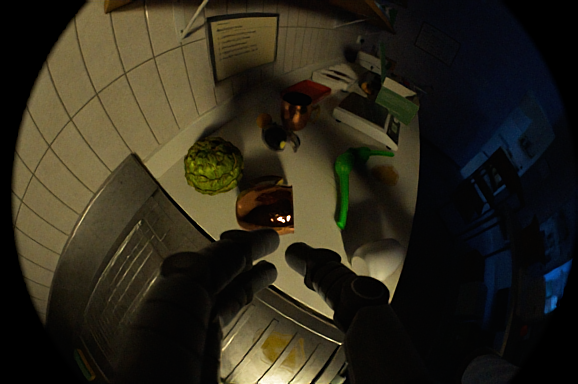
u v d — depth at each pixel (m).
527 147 0.999
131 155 0.242
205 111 0.391
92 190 0.177
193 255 0.066
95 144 0.153
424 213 1.460
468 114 1.377
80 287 0.131
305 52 0.592
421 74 1.504
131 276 0.234
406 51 1.390
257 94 0.510
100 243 0.209
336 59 0.850
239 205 0.255
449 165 2.035
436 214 1.476
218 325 0.065
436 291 1.037
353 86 0.753
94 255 0.190
